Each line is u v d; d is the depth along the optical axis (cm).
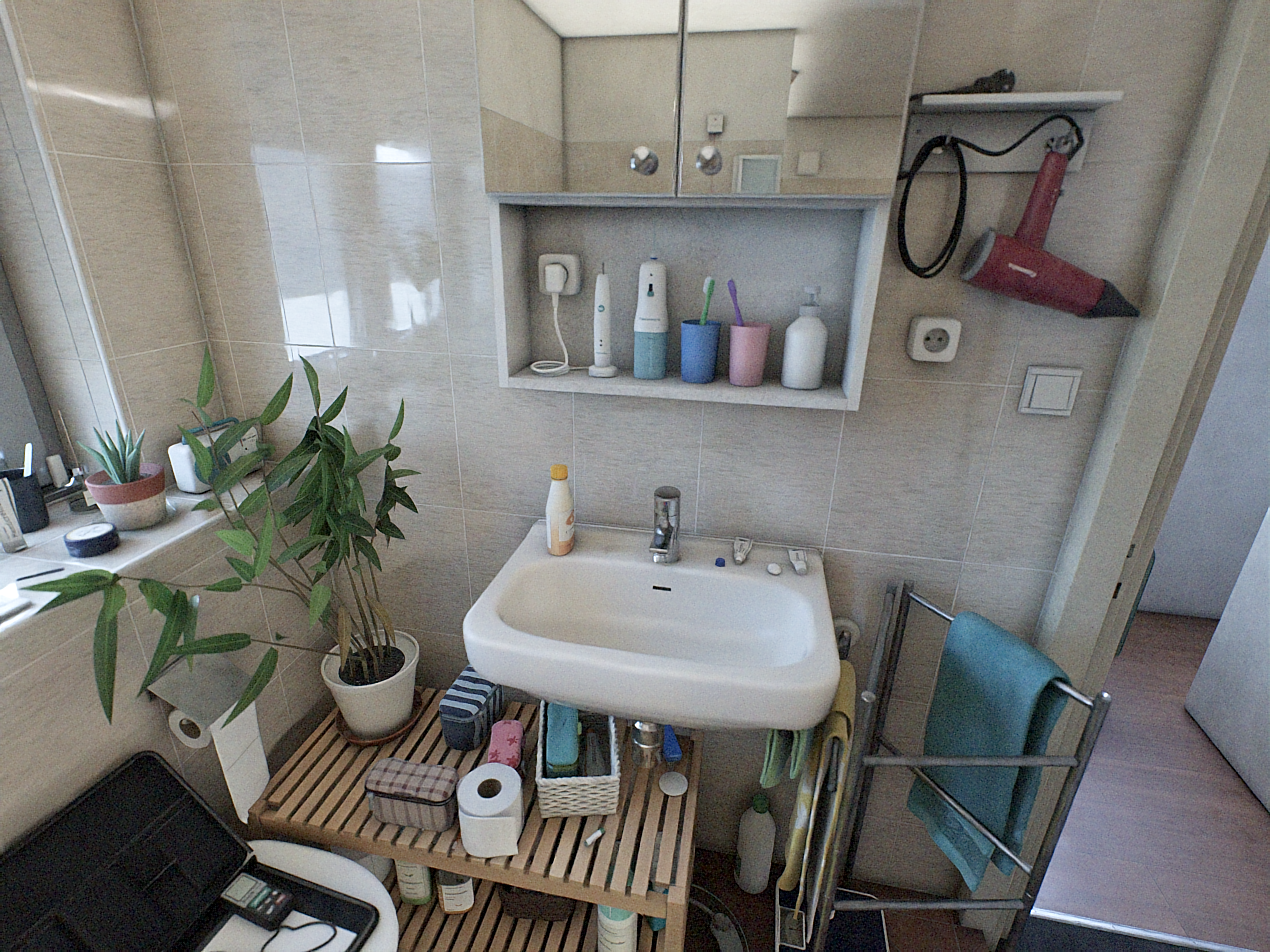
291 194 118.7
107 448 106.9
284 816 114.1
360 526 114.0
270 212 120.8
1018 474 110.1
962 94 91.1
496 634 98.0
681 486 124.0
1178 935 148.4
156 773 100.3
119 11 110.1
